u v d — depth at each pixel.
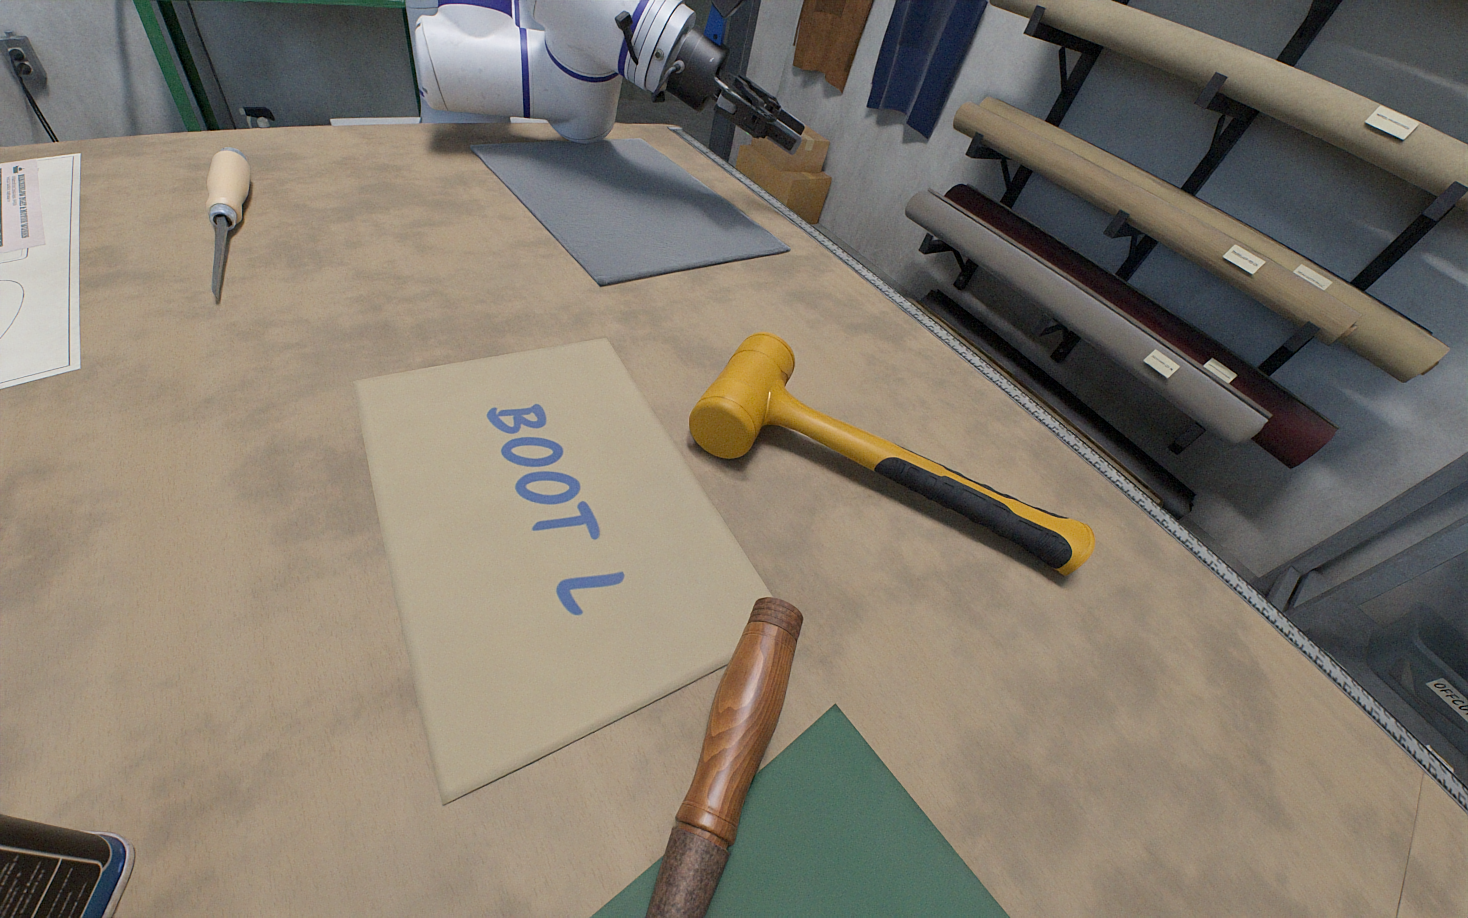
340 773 0.224
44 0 1.316
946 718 0.298
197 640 0.245
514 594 0.295
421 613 0.276
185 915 0.181
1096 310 1.625
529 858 0.219
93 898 0.169
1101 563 0.406
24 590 0.239
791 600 0.329
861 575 0.352
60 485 0.278
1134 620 0.374
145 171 0.507
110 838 0.184
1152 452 1.919
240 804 0.208
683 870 0.206
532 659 0.273
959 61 2.022
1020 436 0.496
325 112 1.913
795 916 0.223
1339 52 1.211
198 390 0.341
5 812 0.185
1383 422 1.365
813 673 0.300
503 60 0.594
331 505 0.307
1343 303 1.145
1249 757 0.316
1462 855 0.295
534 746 0.246
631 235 0.591
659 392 0.432
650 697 0.272
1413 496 1.296
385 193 0.561
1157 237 1.402
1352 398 1.410
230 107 1.746
